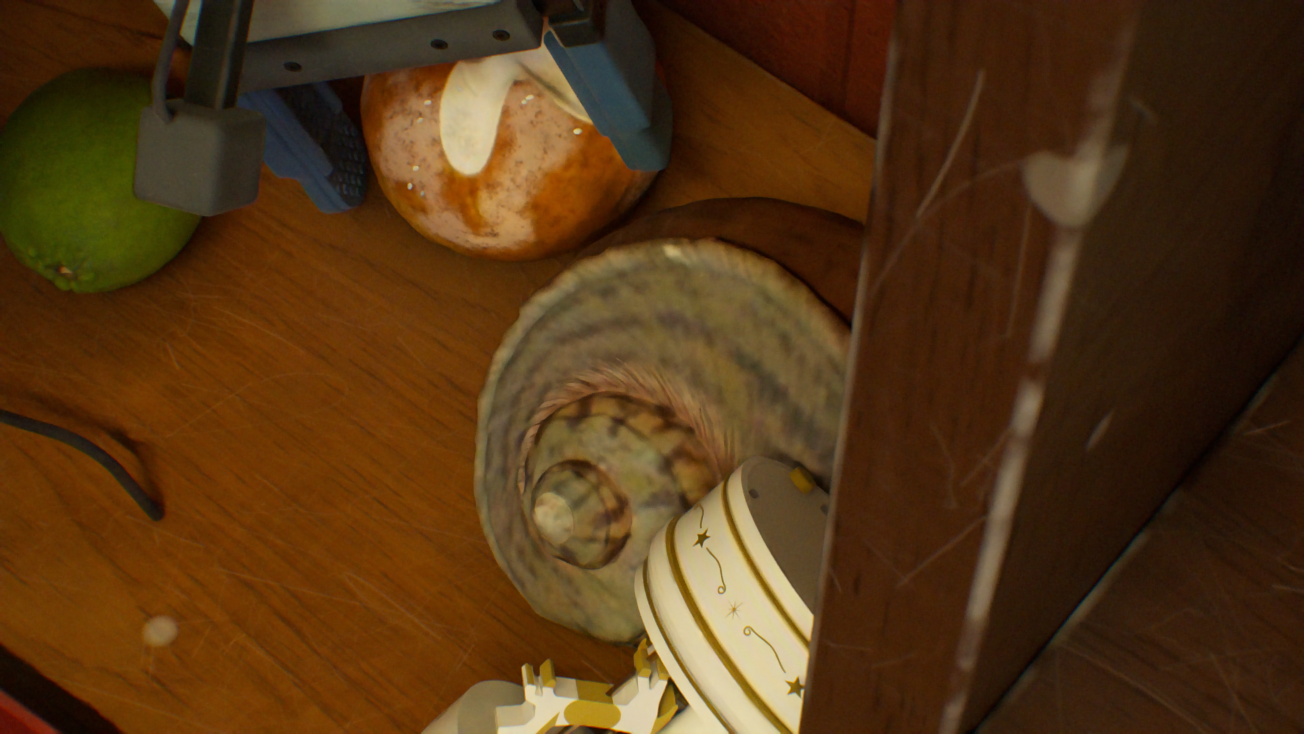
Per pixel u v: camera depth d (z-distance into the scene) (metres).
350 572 0.758
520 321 0.723
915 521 0.387
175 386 0.792
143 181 0.645
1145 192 0.328
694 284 0.691
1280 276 0.434
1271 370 0.479
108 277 0.780
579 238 0.798
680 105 0.853
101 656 0.742
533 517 0.685
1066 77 0.294
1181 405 0.427
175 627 0.747
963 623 0.399
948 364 0.351
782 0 0.836
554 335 0.714
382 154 0.795
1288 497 0.462
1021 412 0.348
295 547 0.762
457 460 0.779
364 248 0.820
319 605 0.752
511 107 0.780
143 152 0.643
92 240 0.767
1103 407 0.380
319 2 0.693
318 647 0.745
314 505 0.770
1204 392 0.437
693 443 0.688
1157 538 0.458
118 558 0.759
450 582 0.757
